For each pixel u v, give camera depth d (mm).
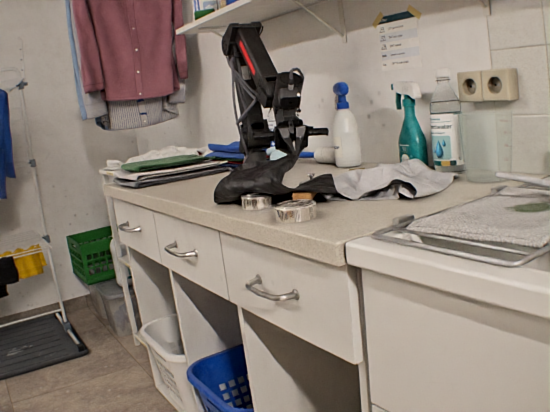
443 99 1319
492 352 622
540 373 565
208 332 1663
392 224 853
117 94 2210
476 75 1167
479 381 648
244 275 1120
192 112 2577
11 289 3028
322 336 918
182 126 2712
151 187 1628
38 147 3037
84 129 3179
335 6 1574
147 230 1614
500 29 1130
